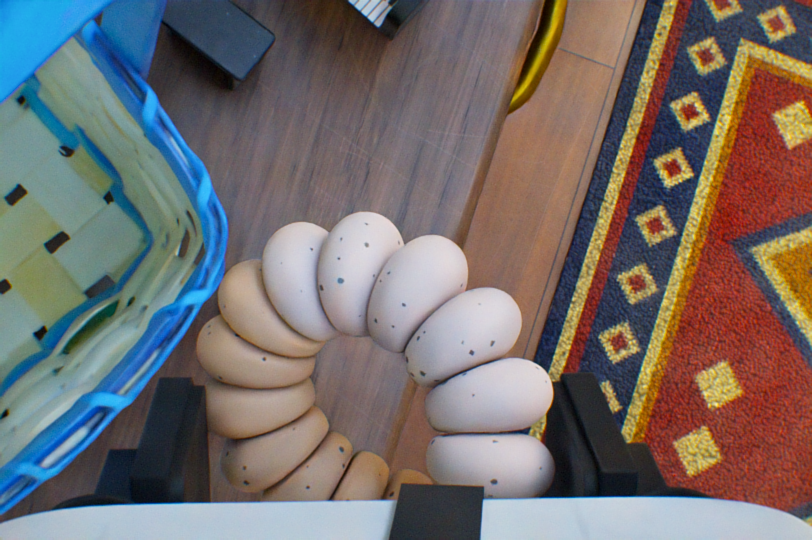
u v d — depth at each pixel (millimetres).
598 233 1390
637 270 1392
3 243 543
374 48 568
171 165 455
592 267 1387
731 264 1404
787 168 1417
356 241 219
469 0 574
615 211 1393
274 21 564
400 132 567
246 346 228
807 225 1416
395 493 234
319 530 153
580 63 1404
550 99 1398
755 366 1400
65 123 535
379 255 220
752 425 1396
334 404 557
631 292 1390
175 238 499
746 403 1396
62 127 537
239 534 152
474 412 210
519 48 575
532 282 1384
